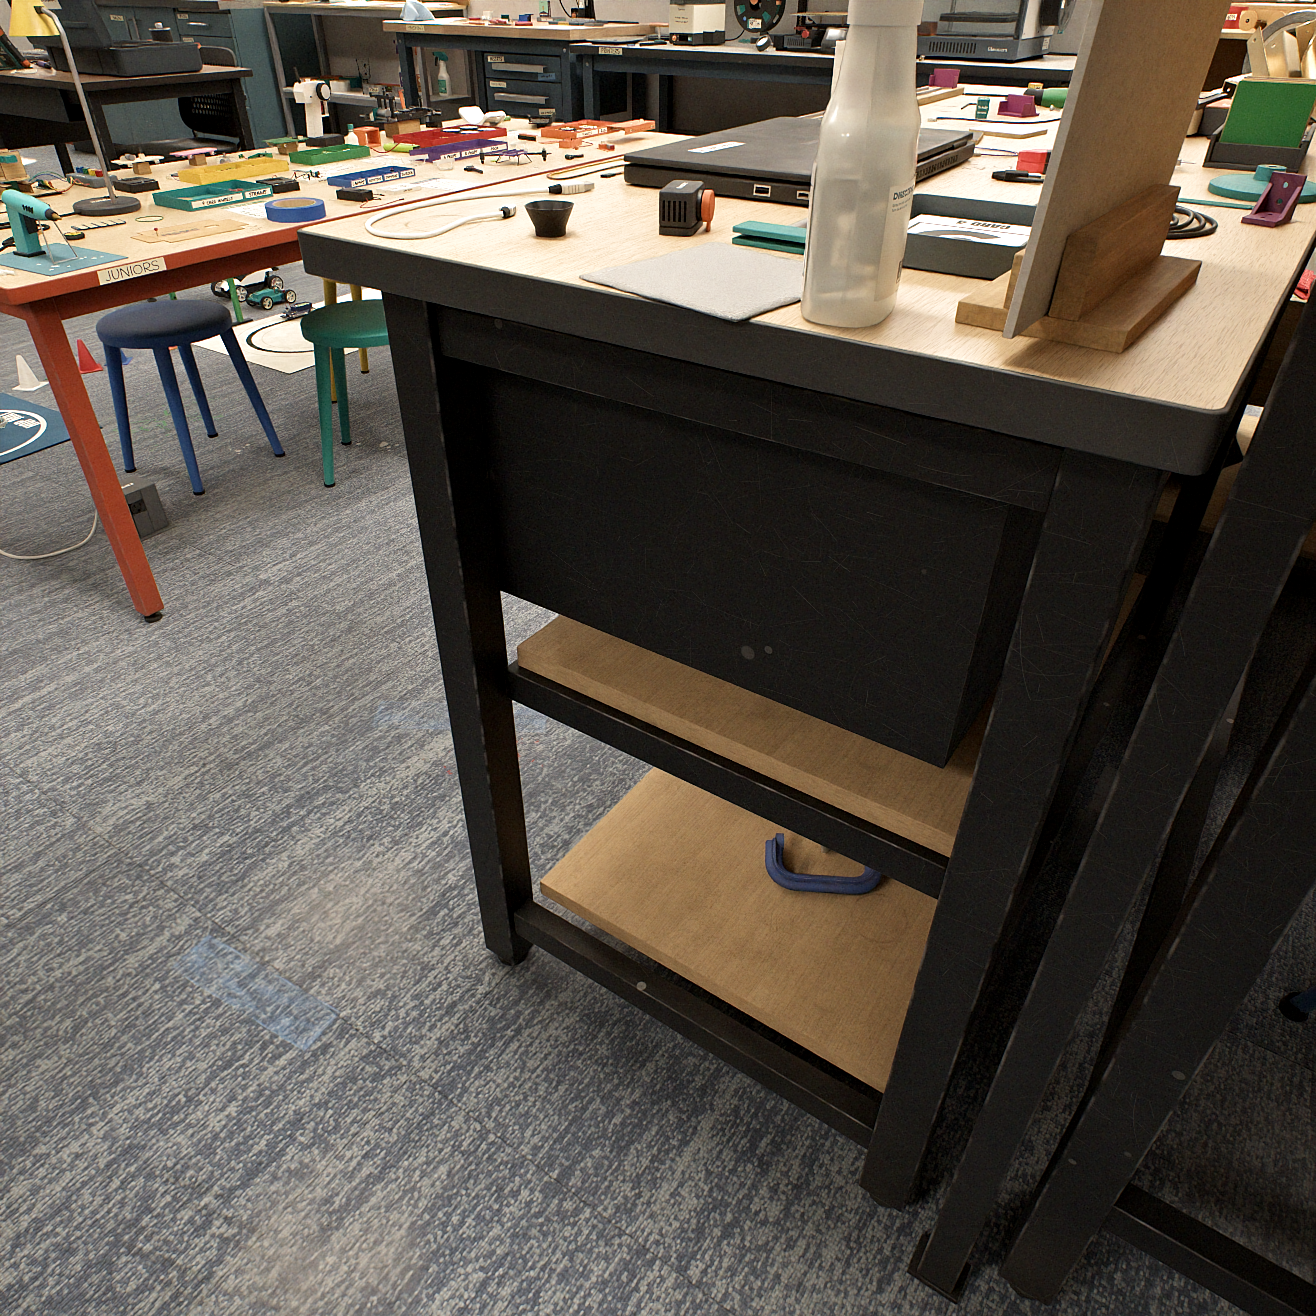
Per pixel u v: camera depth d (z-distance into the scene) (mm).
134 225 1799
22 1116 1074
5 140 3996
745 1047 1021
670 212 686
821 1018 1022
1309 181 830
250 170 2213
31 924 1289
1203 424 426
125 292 1629
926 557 644
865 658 716
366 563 2073
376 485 2386
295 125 5707
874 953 1090
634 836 1236
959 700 686
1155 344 498
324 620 1892
